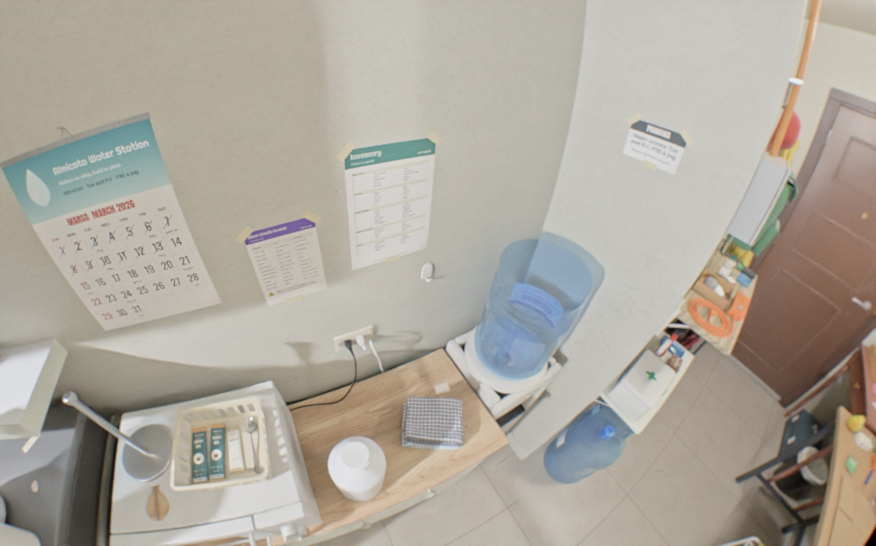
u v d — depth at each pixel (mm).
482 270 903
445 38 485
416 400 792
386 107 521
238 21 369
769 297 927
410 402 791
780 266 855
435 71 514
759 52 220
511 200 783
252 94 433
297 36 409
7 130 298
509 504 1012
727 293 604
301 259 628
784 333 800
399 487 624
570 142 739
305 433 780
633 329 629
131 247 475
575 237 800
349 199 594
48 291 445
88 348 542
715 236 394
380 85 496
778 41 179
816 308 599
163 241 494
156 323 579
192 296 574
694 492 686
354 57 456
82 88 327
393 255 718
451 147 617
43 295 444
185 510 407
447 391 859
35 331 468
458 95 557
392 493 612
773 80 213
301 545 914
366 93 495
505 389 776
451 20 469
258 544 503
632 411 672
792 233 768
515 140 674
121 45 323
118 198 426
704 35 309
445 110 565
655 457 942
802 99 572
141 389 664
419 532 980
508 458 1216
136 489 427
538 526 882
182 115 409
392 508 766
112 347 566
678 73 393
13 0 218
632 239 610
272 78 431
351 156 548
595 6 514
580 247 787
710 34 297
